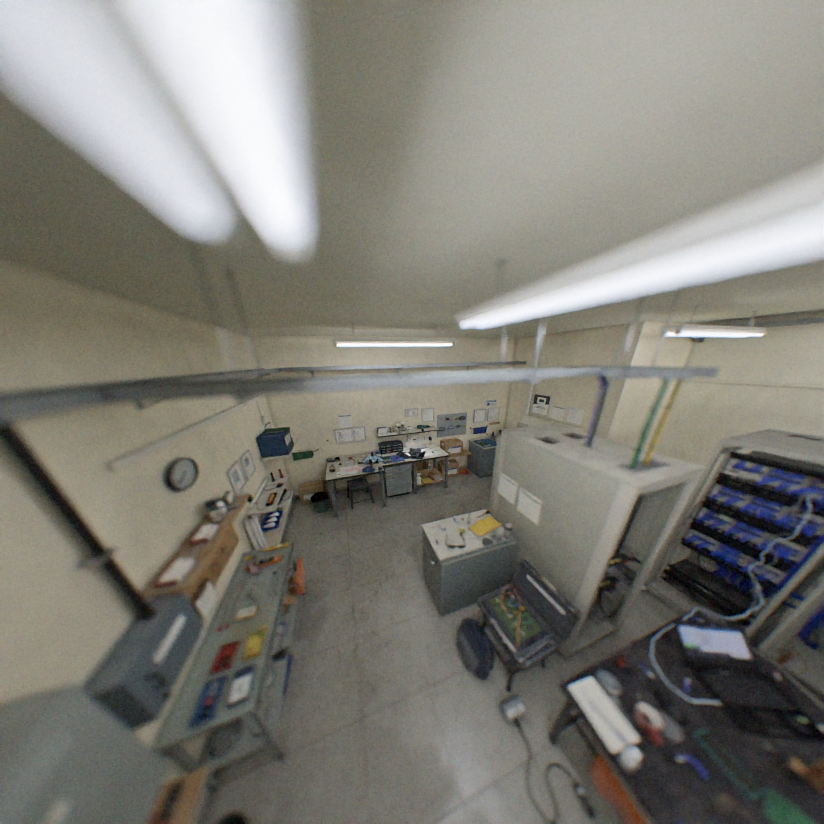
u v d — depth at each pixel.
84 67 0.112
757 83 0.293
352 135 0.349
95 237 0.611
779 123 0.345
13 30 0.096
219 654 1.237
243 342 2.617
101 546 0.816
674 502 1.356
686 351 2.728
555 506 1.548
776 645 1.558
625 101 0.311
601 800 1.151
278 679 1.449
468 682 1.580
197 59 0.134
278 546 1.934
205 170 0.210
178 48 0.129
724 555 1.735
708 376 1.050
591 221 0.586
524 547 1.908
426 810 1.135
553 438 1.734
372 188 0.458
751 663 1.193
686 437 2.893
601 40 0.250
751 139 0.370
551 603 1.563
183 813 0.818
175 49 0.129
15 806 0.493
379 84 0.286
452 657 1.715
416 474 3.886
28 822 0.509
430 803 1.153
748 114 0.331
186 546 1.244
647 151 0.388
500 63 0.268
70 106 0.303
